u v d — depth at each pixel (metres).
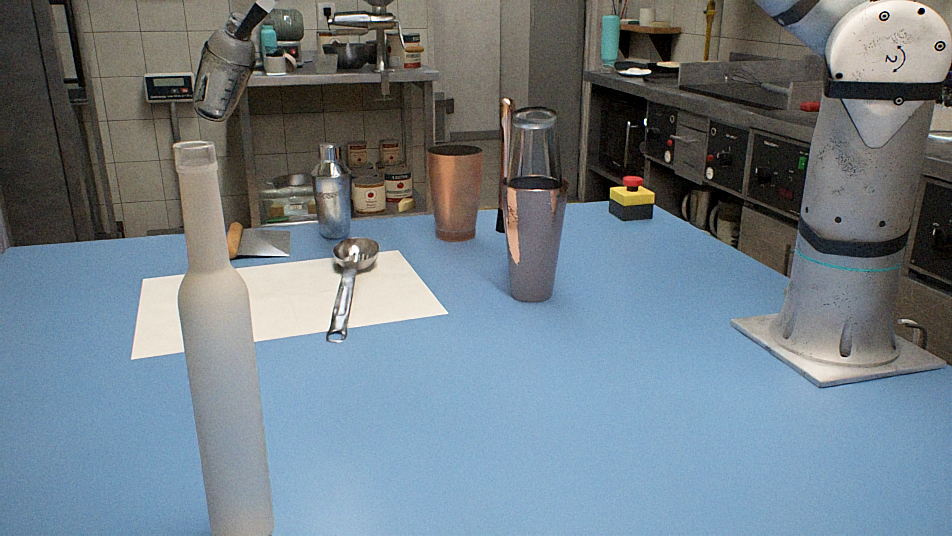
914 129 0.846
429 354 0.975
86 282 1.205
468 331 1.040
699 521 0.672
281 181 3.858
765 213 2.093
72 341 1.006
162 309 1.105
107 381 0.905
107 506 0.688
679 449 0.777
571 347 0.996
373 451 0.771
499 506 0.691
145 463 0.750
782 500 0.701
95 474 0.733
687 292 1.177
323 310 1.105
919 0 2.343
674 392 0.886
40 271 1.250
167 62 3.609
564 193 1.081
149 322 1.063
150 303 1.126
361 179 3.628
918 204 1.593
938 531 0.661
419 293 1.167
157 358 0.961
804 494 0.709
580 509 0.687
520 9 5.680
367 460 0.757
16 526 0.662
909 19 0.795
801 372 0.924
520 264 1.113
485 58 6.177
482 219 1.540
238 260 1.304
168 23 3.555
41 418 0.827
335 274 1.242
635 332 1.040
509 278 1.230
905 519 0.676
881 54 0.814
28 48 2.341
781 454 0.770
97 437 0.793
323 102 3.884
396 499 0.699
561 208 1.088
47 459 0.756
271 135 3.861
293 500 0.697
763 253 2.098
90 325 1.053
